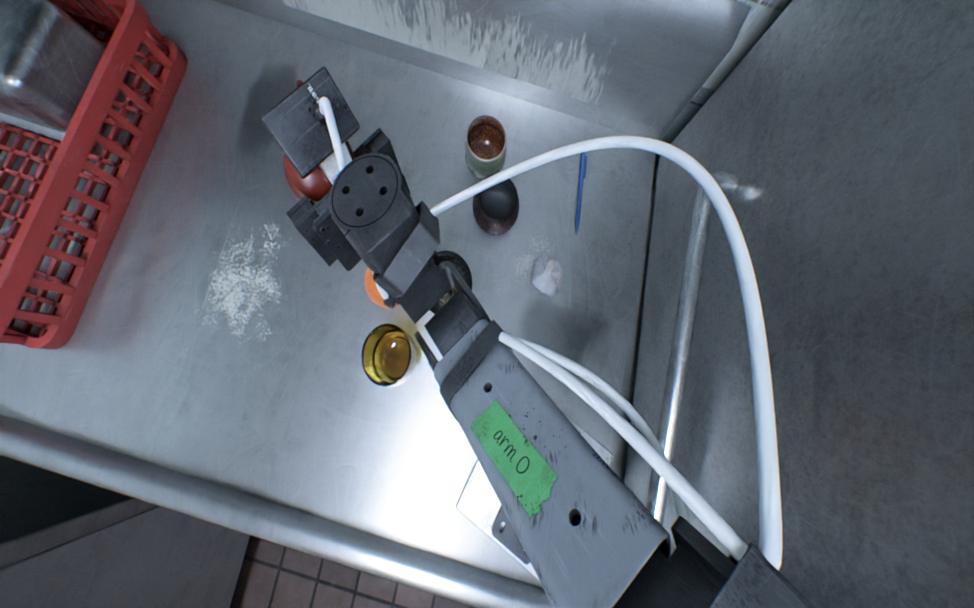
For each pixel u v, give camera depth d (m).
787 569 0.263
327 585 1.244
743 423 0.331
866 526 0.220
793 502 0.269
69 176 0.489
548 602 0.486
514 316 0.578
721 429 0.357
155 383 0.528
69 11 0.605
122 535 0.674
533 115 0.647
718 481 0.347
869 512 0.220
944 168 0.215
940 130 0.221
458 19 0.542
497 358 0.236
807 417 0.271
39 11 0.501
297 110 0.264
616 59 0.526
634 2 0.458
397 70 0.647
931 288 0.210
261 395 0.534
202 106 0.612
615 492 0.156
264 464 0.517
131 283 0.552
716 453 0.357
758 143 0.384
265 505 0.495
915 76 0.242
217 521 0.476
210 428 0.522
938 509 0.189
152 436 0.515
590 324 0.583
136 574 0.724
